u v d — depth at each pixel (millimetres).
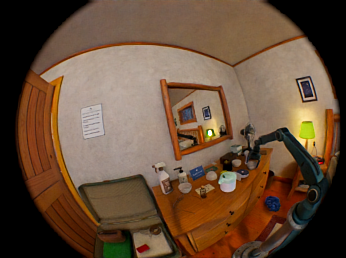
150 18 373
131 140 678
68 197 282
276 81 783
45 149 217
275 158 1024
